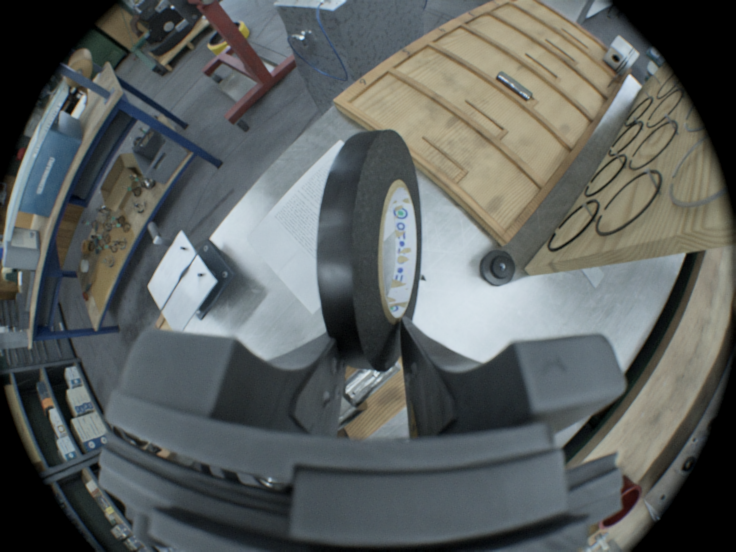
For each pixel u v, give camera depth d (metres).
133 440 0.415
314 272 0.396
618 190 0.197
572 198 0.334
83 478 1.064
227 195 1.384
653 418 0.260
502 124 0.340
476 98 0.347
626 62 0.220
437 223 0.370
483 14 0.336
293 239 0.403
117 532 0.901
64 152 0.532
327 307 0.095
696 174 0.071
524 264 0.348
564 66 0.315
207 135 1.438
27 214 0.668
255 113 1.379
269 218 0.411
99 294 1.289
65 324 1.778
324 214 0.089
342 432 0.282
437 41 0.358
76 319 1.724
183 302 0.366
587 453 0.293
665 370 0.261
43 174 0.486
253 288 0.412
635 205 0.147
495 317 0.354
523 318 0.347
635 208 0.145
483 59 0.344
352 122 0.394
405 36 0.727
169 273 0.373
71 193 0.673
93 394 1.667
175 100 1.535
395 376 0.353
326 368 0.087
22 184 0.405
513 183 0.338
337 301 0.093
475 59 0.347
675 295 0.377
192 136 1.464
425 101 0.360
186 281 0.366
